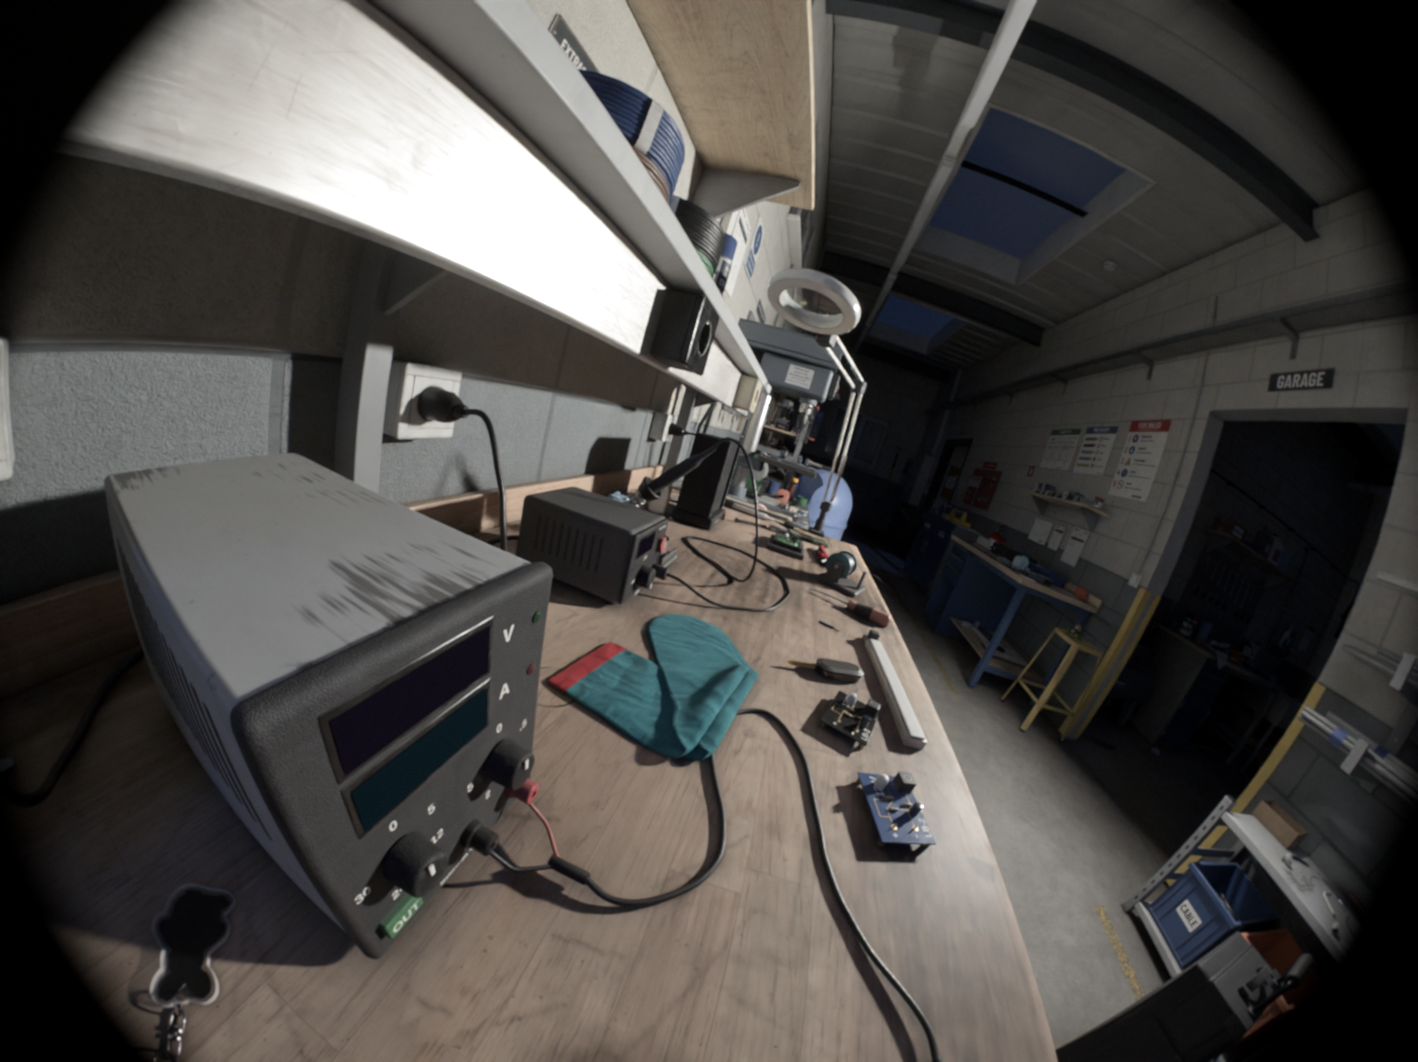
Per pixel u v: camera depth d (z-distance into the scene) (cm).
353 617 10.2
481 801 16.4
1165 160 97.6
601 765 26.0
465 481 53.0
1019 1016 11.7
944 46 108.9
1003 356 461.8
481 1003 10.4
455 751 13.4
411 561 14.3
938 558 439.1
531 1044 9.5
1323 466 156.0
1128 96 72.4
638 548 46.3
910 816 26.2
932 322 548.0
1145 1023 28.1
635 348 38.9
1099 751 194.7
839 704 39.3
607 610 46.8
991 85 96.1
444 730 12.5
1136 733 226.9
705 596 58.6
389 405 34.9
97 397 10.6
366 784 9.0
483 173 15.0
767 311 217.8
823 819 25.9
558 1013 11.1
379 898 9.9
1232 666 177.3
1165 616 242.4
